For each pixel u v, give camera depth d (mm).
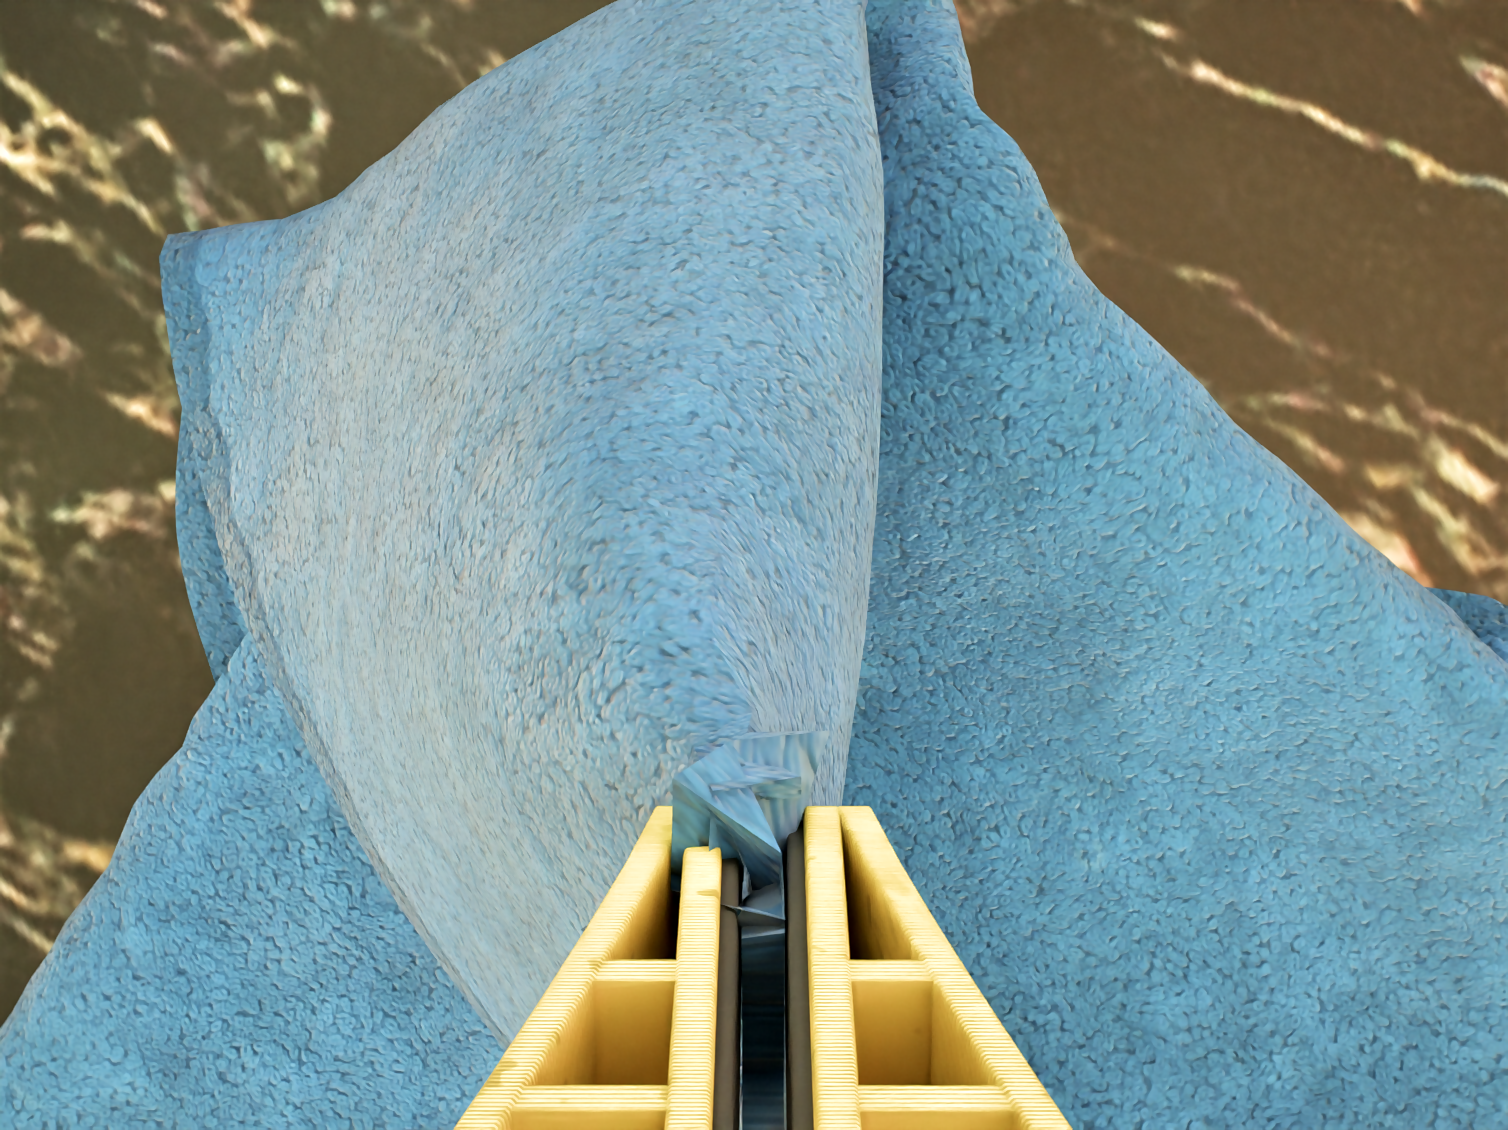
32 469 298
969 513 252
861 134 224
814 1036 134
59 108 302
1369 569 262
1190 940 286
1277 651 265
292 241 290
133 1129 283
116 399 298
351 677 247
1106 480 250
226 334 291
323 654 260
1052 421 246
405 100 301
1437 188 297
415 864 246
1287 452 295
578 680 178
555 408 200
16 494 298
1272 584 260
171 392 298
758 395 196
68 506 297
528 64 253
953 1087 129
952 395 245
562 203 226
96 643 296
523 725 185
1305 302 296
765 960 149
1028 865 282
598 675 176
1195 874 284
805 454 196
